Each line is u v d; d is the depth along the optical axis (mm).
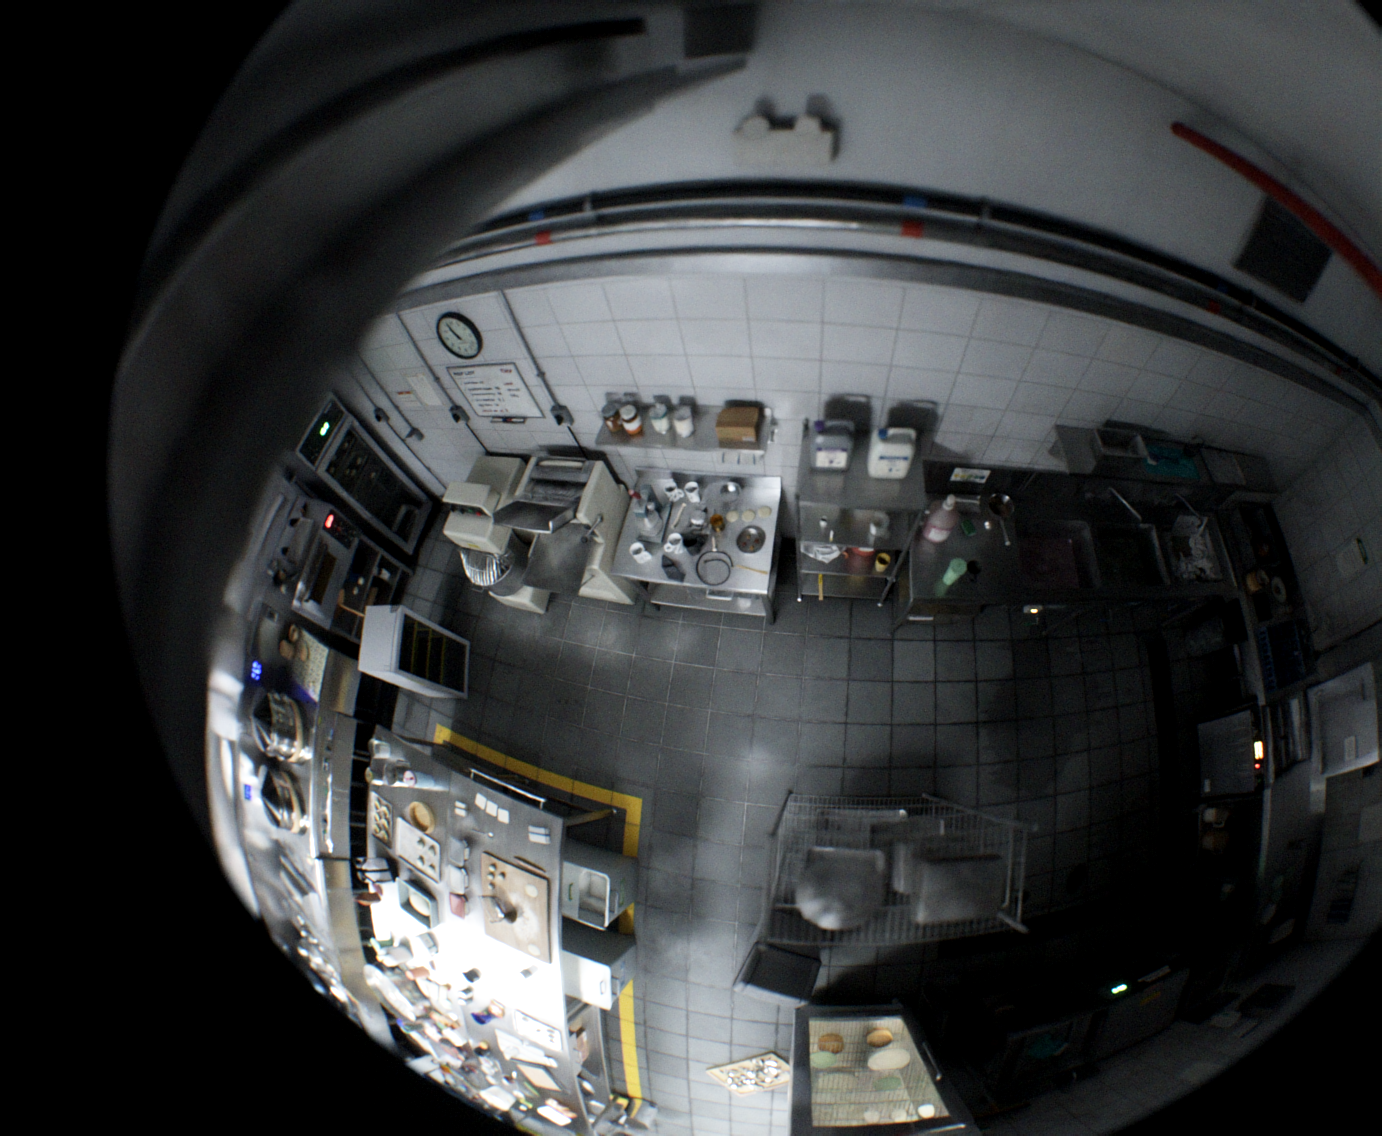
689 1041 1086
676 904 1831
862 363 1873
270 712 952
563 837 1484
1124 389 1820
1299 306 1151
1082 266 1287
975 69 850
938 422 2148
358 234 226
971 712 2668
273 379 99
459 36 232
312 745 1226
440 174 311
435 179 307
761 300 1631
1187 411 1865
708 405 2137
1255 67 140
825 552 2709
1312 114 132
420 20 110
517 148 258
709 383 2020
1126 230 1186
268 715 923
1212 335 1402
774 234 1392
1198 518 2269
